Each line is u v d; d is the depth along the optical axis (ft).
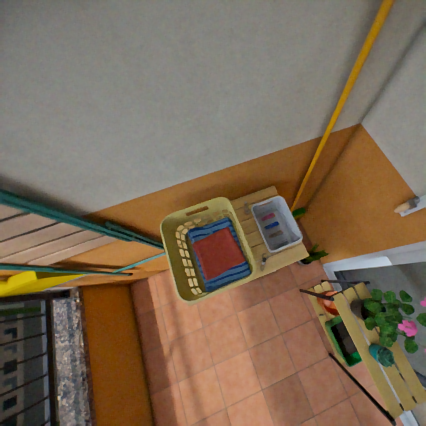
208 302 4.476
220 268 2.162
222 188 2.126
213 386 3.947
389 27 1.144
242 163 1.838
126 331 3.963
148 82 0.926
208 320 4.351
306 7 0.894
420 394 2.306
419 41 1.276
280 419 3.775
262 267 2.214
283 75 1.164
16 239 1.504
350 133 2.101
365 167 2.159
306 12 0.912
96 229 1.759
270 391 3.922
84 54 0.755
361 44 1.175
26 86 0.775
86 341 3.052
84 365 2.895
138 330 4.281
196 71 0.962
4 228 1.352
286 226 2.353
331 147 2.227
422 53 1.285
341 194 2.807
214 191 2.119
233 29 0.864
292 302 4.481
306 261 4.316
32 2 0.605
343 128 1.956
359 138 2.082
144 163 1.375
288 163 2.182
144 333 4.262
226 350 4.159
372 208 2.301
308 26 0.971
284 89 1.258
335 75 1.313
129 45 0.781
